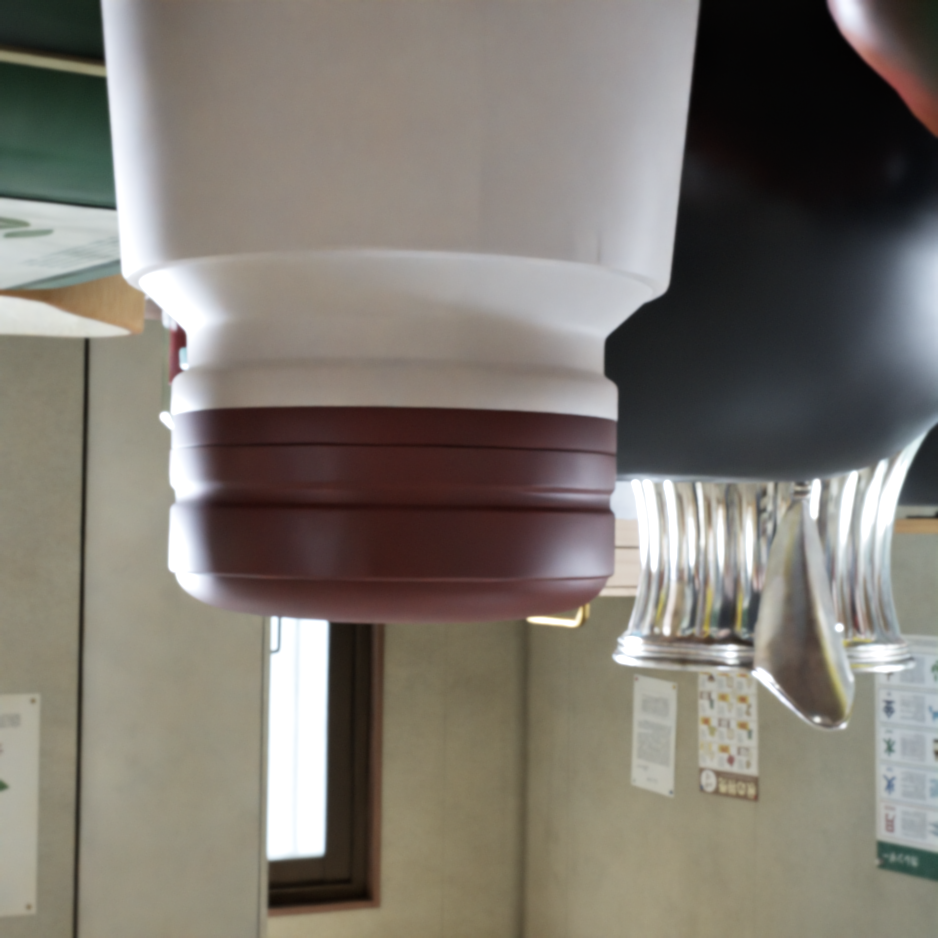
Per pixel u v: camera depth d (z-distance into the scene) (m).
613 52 0.147
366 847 5.449
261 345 0.150
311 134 0.141
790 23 0.259
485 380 0.147
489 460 0.147
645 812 5.021
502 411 0.147
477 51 0.141
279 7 0.141
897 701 4.110
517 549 0.148
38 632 3.626
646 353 0.264
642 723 5.043
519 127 0.143
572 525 0.152
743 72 0.257
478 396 0.147
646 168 0.152
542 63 0.143
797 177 0.258
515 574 0.148
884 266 0.266
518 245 0.143
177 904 3.756
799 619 0.417
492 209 0.142
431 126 0.141
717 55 0.257
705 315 0.261
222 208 0.145
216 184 0.145
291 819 5.393
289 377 0.147
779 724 4.496
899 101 0.264
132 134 0.153
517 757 5.623
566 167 0.145
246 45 0.143
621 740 5.140
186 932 3.763
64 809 3.641
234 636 3.821
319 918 5.331
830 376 0.271
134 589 3.730
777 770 4.499
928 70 0.194
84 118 0.235
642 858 5.029
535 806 5.566
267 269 0.145
